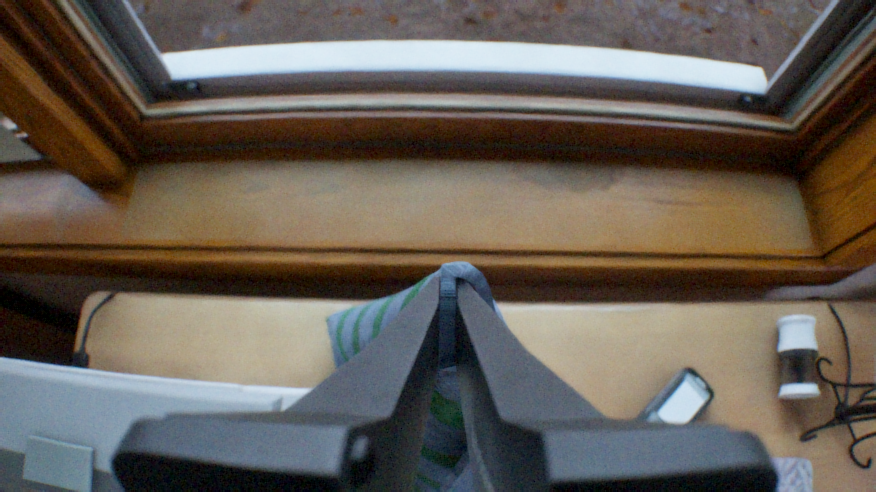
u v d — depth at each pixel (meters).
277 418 0.058
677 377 0.493
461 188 0.564
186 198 0.561
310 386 0.512
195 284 0.692
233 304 0.544
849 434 0.481
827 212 0.525
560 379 0.081
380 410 0.073
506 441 0.068
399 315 0.104
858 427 0.484
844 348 0.520
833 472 0.466
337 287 0.687
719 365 0.517
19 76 0.368
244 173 0.572
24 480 0.262
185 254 0.541
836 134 0.487
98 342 0.524
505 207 0.556
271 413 0.065
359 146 0.585
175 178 0.571
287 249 0.544
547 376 0.082
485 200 0.559
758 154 0.573
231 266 0.553
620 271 0.549
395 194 0.561
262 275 0.582
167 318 0.536
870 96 0.425
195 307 0.542
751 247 0.539
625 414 0.500
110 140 0.535
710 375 0.513
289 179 0.569
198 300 0.545
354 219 0.550
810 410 0.494
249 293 0.728
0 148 0.472
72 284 0.720
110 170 0.537
